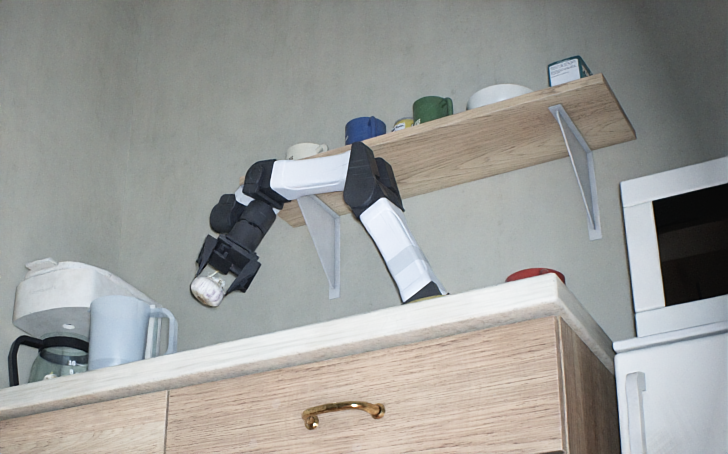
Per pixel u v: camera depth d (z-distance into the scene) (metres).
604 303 1.897
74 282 2.066
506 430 1.292
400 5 2.415
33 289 2.105
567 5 2.157
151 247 2.592
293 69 2.534
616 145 1.988
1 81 2.411
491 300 1.335
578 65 1.895
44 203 2.457
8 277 2.317
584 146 1.994
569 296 1.332
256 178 2.038
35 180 2.446
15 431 1.772
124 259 2.630
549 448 1.252
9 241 2.340
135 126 2.778
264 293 2.350
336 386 1.453
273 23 2.626
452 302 1.366
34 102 2.492
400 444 1.368
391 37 2.397
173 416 1.594
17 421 1.778
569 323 1.345
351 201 1.863
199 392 1.583
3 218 2.338
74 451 1.682
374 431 1.396
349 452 1.406
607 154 1.993
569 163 2.034
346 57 2.453
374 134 2.113
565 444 1.256
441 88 2.270
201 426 1.559
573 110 1.897
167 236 2.575
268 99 2.545
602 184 1.978
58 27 2.615
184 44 2.784
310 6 2.575
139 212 2.658
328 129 2.408
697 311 1.354
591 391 1.385
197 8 2.807
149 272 2.567
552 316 1.308
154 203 2.639
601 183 1.980
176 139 2.674
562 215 2.006
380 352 1.433
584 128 1.946
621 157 1.973
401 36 2.382
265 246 2.394
